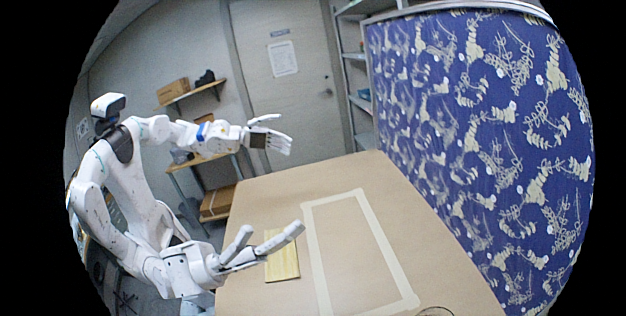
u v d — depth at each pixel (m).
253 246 0.321
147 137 0.557
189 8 1.221
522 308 0.250
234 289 0.596
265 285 0.608
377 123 1.168
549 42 0.135
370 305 0.506
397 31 0.659
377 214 0.814
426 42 0.529
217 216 1.783
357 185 0.992
